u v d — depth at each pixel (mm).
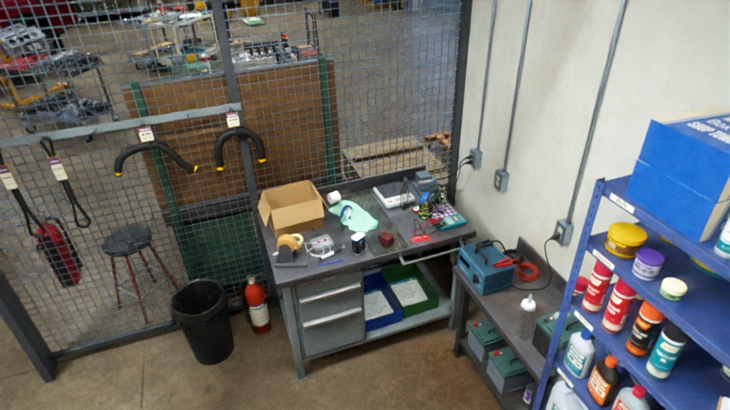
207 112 2565
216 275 3182
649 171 1333
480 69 2852
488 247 2615
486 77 2775
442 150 5518
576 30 2063
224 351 3071
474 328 2847
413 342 3179
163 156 2641
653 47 1729
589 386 1810
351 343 2969
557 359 1958
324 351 2889
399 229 2783
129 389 2944
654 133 1296
